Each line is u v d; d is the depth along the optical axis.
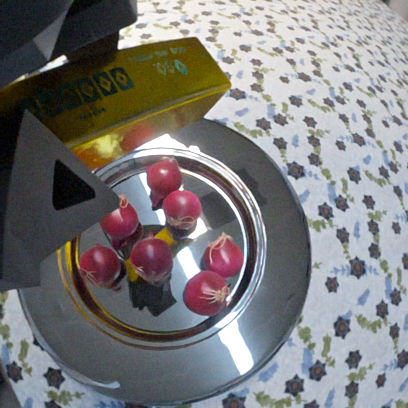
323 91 0.327
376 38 0.447
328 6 0.476
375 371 0.193
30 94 0.066
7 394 0.692
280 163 0.269
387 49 0.434
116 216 0.195
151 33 0.343
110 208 0.073
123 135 0.087
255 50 0.347
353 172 0.277
